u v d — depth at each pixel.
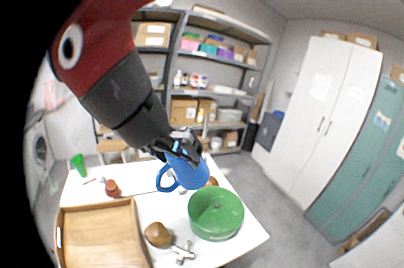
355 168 0.995
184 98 1.497
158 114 0.140
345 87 0.969
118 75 0.069
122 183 0.436
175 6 0.857
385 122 0.712
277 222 1.354
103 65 0.051
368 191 0.879
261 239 0.447
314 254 1.037
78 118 0.804
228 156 2.219
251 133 2.343
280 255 1.010
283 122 1.644
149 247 0.292
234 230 0.384
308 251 1.069
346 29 0.992
